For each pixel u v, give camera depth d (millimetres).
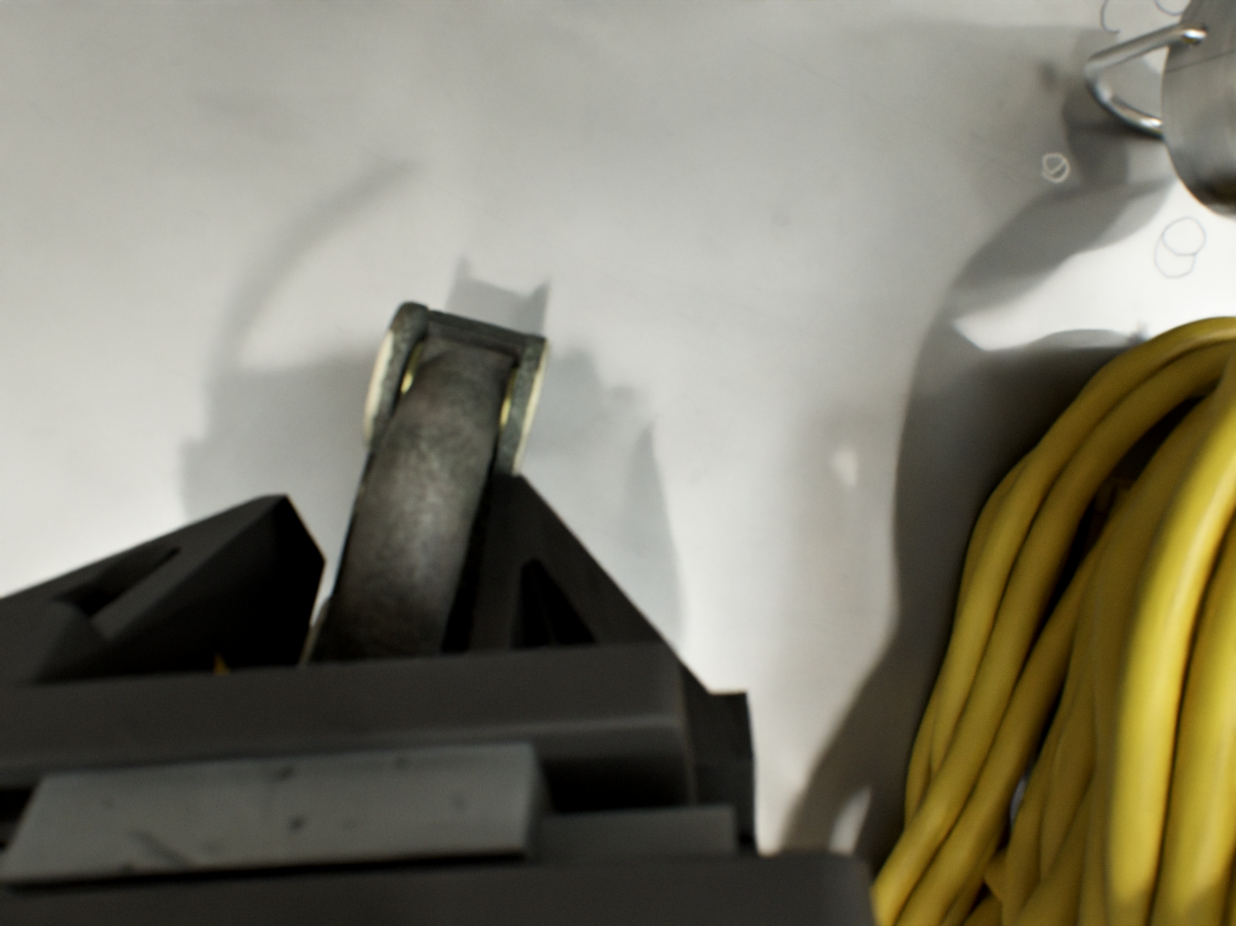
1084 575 196
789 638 220
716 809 70
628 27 208
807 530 219
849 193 217
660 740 69
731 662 218
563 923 58
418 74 202
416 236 203
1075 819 170
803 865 59
